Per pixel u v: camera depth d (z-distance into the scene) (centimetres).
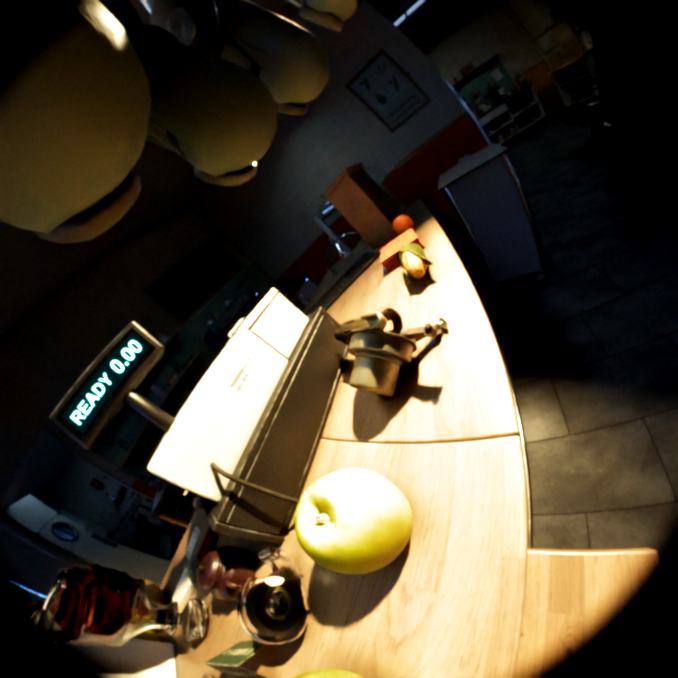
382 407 24.8
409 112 108.1
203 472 18.3
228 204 232.2
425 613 5.6
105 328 137.3
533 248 76.0
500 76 152.0
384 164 151.9
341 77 98.9
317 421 29.8
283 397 27.8
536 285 87.1
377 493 11.0
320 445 28.1
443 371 21.1
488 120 213.2
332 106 121.7
